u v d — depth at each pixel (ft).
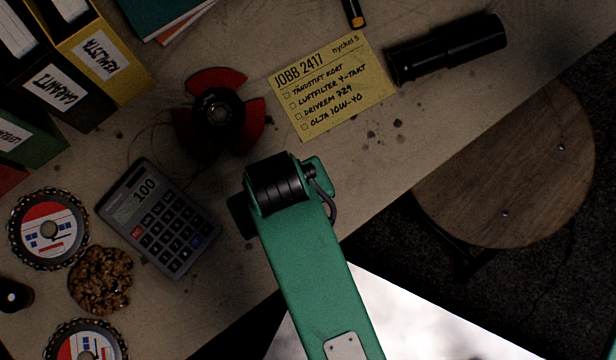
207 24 3.924
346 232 3.813
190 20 3.877
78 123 3.658
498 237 4.682
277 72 3.892
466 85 3.883
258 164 2.627
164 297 3.787
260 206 2.590
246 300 3.783
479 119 3.865
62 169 3.854
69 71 3.107
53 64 2.957
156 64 3.904
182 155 3.857
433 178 4.722
